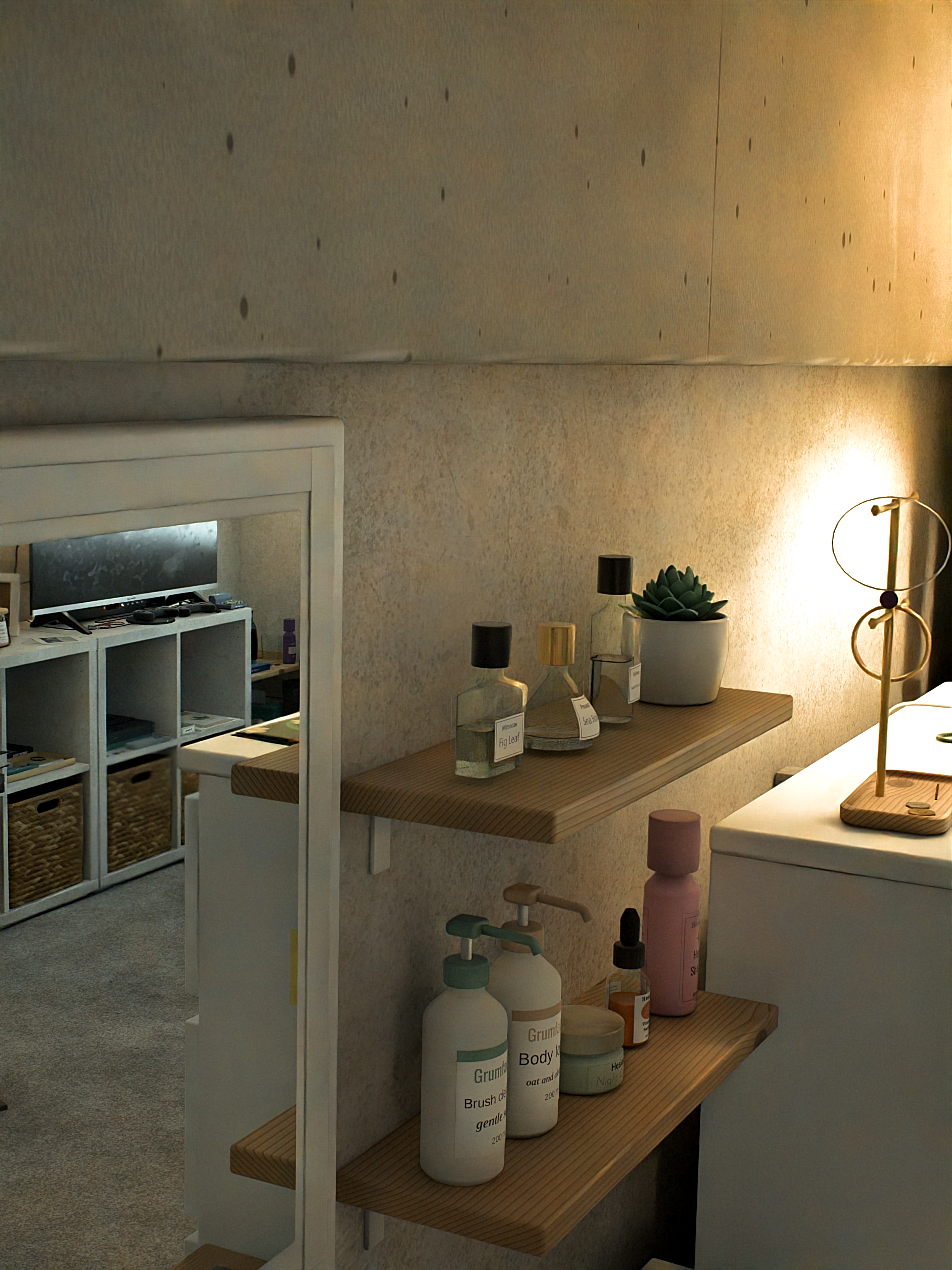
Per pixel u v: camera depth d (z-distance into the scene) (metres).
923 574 2.393
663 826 1.430
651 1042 1.396
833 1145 1.520
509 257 1.121
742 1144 1.559
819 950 1.505
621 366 1.462
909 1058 1.481
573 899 1.471
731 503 1.719
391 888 1.204
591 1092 1.291
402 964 1.226
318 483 1.016
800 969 1.515
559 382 1.363
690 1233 1.797
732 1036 1.413
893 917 1.472
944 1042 1.465
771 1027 1.469
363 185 0.966
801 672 1.960
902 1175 1.496
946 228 2.056
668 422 1.561
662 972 1.444
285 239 0.906
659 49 1.297
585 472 1.419
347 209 0.954
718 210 1.427
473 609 1.272
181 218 0.831
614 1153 1.203
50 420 0.869
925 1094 1.478
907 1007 1.476
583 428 1.408
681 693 1.382
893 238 1.870
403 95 0.994
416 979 1.246
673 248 1.353
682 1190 1.766
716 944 1.547
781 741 1.919
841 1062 1.508
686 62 1.343
